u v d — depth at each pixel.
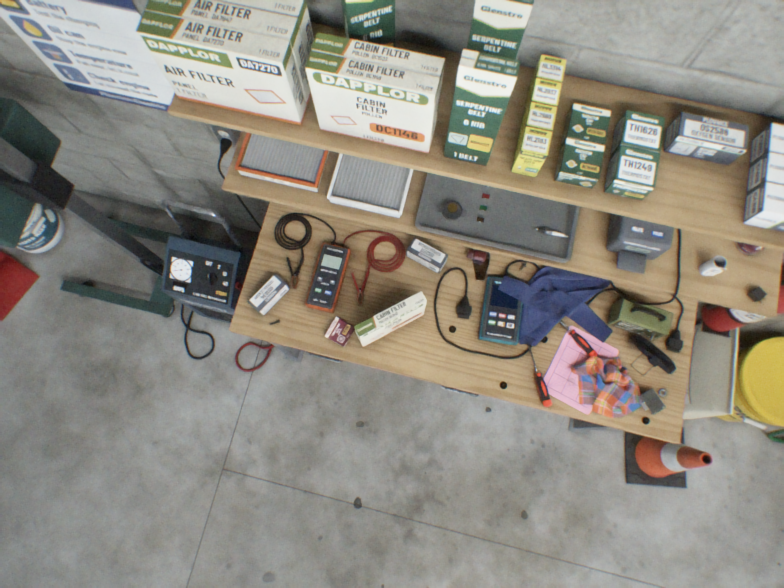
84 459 2.699
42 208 2.760
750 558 2.549
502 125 1.184
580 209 1.551
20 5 1.472
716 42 1.035
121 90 1.789
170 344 2.826
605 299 1.928
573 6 1.036
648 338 1.893
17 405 2.765
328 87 1.026
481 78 0.895
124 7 1.370
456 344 1.899
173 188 2.601
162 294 2.741
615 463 2.657
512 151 1.169
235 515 2.628
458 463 2.668
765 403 2.300
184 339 2.821
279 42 0.997
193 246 2.261
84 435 2.726
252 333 1.919
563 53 1.158
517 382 1.865
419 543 2.586
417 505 2.626
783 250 1.121
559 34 1.110
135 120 1.989
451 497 2.632
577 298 1.917
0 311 2.877
